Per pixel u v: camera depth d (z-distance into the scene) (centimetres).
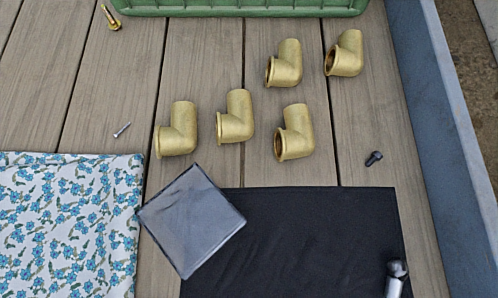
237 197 33.1
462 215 27.6
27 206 31.9
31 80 39.2
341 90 38.5
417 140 35.0
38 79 39.2
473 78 128.0
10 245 30.2
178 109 33.7
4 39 41.8
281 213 32.4
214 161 34.8
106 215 30.7
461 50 133.6
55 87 38.8
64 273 29.4
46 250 29.9
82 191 32.6
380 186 33.6
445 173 30.0
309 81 38.9
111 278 28.2
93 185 32.8
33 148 35.5
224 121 32.5
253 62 40.1
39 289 28.9
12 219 31.3
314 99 37.9
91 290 28.6
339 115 37.1
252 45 41.2
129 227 30.0
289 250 30.9
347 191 33.3
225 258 30.7
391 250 31.0
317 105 37.6
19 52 40.9
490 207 25.4
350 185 33.7
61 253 29.8
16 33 42.2
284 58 36.7
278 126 36.5
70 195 32.4
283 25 42.6
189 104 34.3
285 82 36.2
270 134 36.1
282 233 31.6
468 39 135.9
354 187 33.5
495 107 122.3
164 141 31.8
